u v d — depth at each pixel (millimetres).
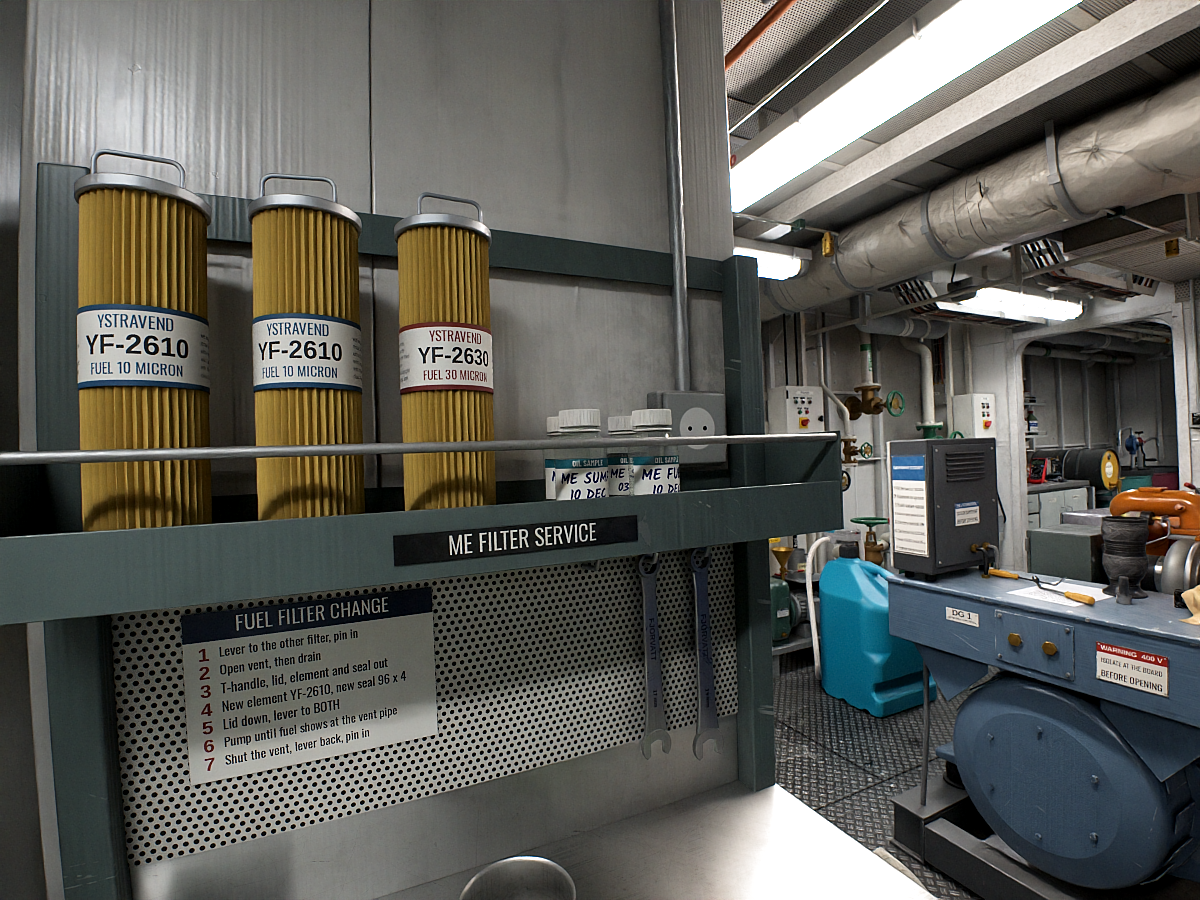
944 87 1512
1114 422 5899
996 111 1454
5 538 309
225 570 355
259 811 480
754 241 2345
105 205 360
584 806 612
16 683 610
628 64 672
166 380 375
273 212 407
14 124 618
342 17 537
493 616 572
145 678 448
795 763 2200
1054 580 1566
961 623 1505
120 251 364
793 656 3358
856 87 1257
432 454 450
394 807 530
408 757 534
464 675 558
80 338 363
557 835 598
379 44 552
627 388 661
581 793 611
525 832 583
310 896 497
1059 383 5475
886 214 2250
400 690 531
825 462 601
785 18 1256
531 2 621
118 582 331
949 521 1630
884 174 1805
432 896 522
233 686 474
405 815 534
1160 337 4615
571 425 496
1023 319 3615
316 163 526
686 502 503
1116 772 1203
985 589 1511
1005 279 2686
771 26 1281
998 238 1940
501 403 597
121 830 432
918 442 1623
